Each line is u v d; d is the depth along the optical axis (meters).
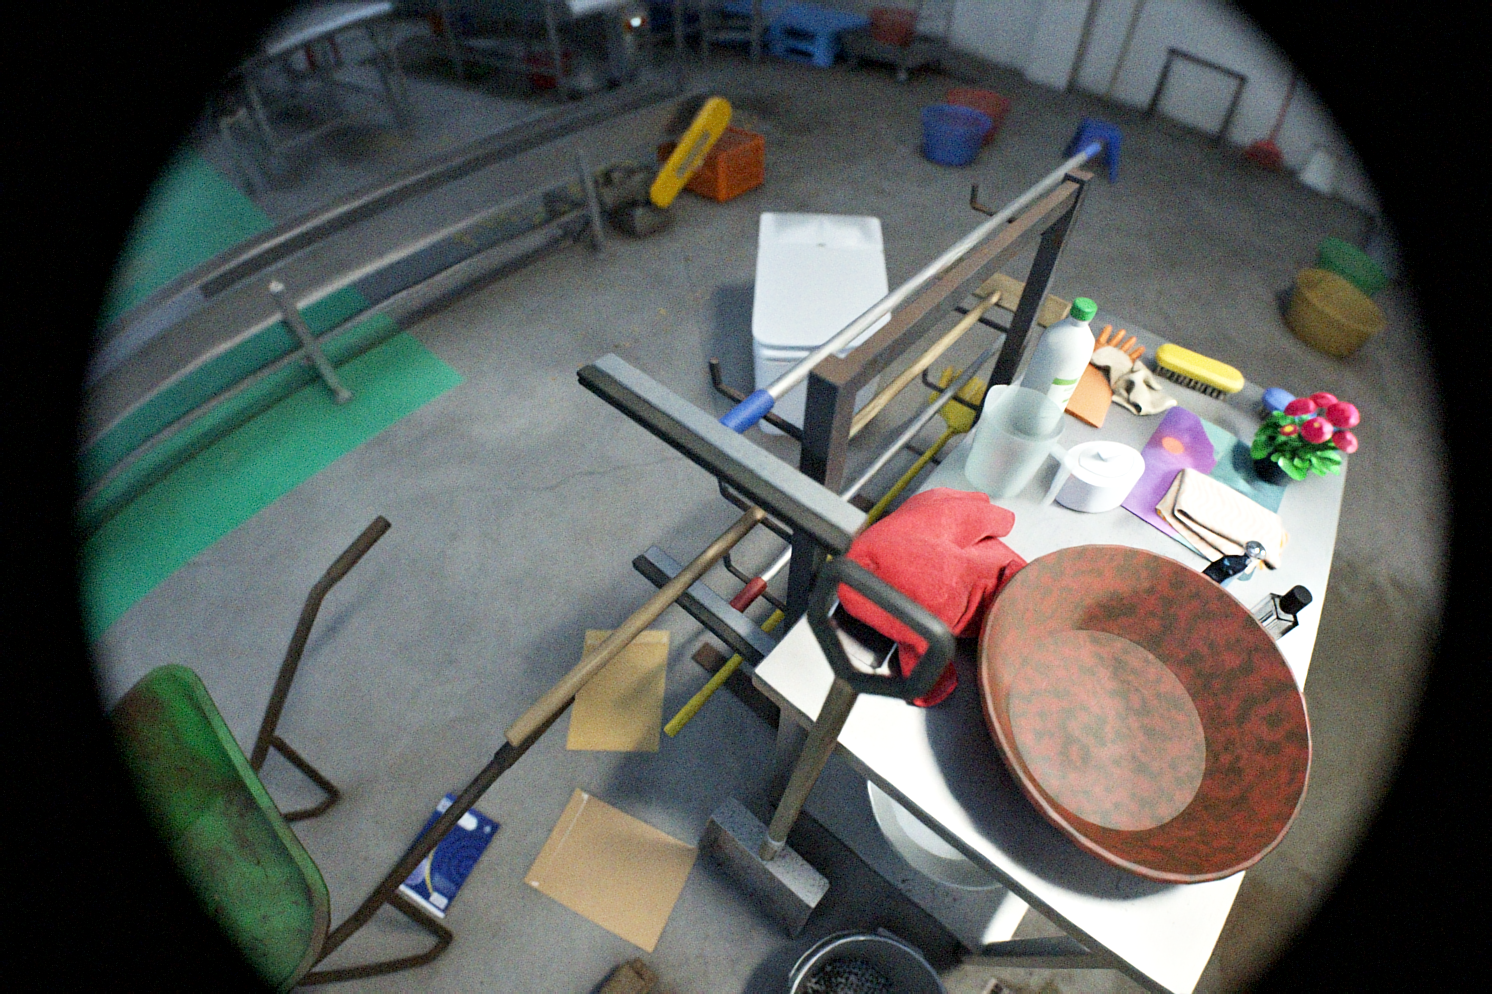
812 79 4.613
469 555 1.779
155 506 1.871
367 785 1.360
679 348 2.399
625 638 0.756
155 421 2.142
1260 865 1.249
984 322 1.230
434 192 2.067
